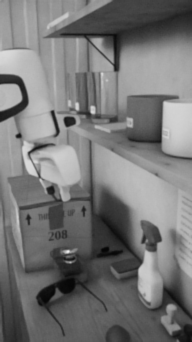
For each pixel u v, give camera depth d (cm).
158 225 113.5
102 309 102.3
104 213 164.8
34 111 68.9
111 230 157.9
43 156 70.3
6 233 159.0
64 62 156.5
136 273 118.5
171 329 90.6
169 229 106.8
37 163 77.3
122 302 105.2
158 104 72.8
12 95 64.2
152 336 91.4
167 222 107.5
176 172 52.8
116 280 116.4
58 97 159.5
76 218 123.0
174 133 60.8
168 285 111.4
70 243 124.8
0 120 65.0
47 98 70.5
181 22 89.1
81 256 127.7
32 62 67.0
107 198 158.4
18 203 117.7
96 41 149.8
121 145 73.2
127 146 72.0
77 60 158.1
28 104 68.0
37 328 95.3
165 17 89.7
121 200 142.2
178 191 99.2
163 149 64.5
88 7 80.5
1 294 176.5
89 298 107.5
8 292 177.3
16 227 129.0
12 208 134.5
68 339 91.1
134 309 102.0
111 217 156.0
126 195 136.6
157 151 66.9
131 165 128.8
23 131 70.7
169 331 91.4
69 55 156.8
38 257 122.2
